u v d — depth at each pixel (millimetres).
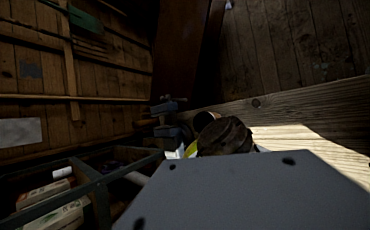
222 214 54
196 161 103
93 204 427
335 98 224
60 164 928
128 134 1354
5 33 793
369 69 245
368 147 205
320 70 783
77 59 1118
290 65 875
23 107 830
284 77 901
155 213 65
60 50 1005
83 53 1128
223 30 1173
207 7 816
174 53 1044
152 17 1805
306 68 823
